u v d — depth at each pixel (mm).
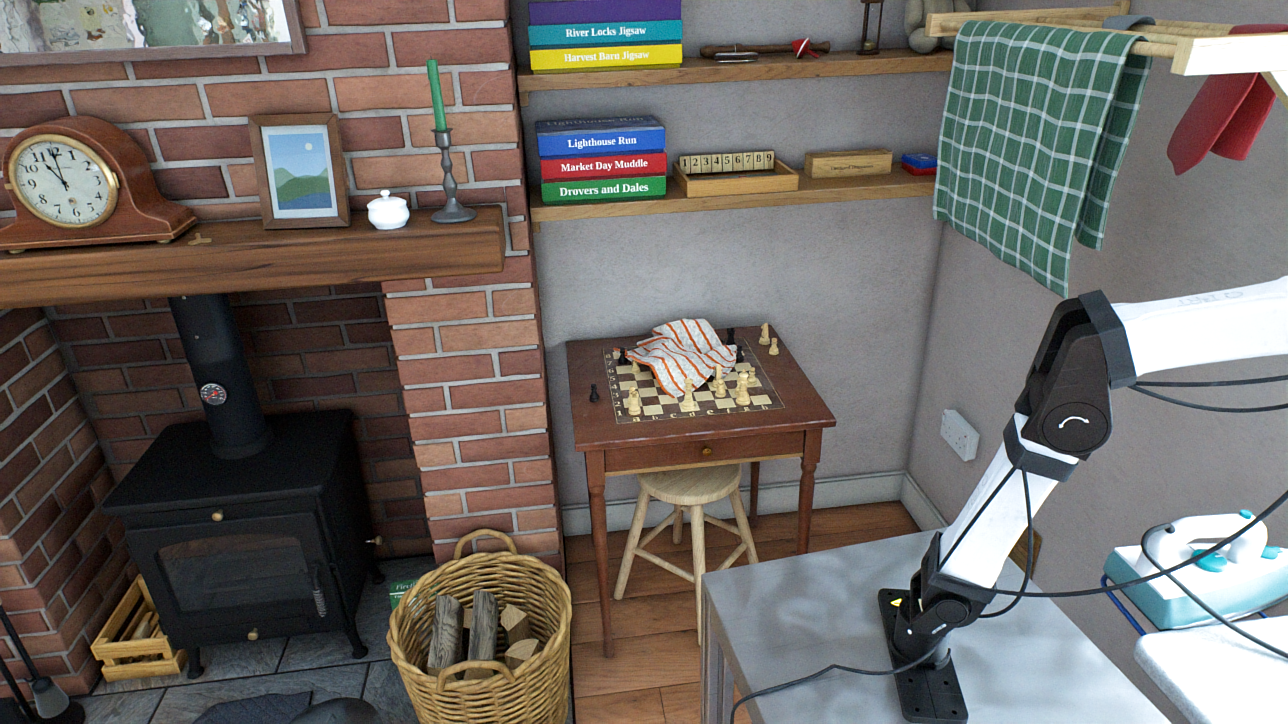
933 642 889
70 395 2068
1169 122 1404
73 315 2013
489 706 1653
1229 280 1307
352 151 1526
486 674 1730
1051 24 1281
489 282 1680
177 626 1953
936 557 855
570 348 2193
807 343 2369
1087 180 1063
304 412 2151
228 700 2013
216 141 1482
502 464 1892
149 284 1425
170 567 1963
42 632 1937
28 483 1880
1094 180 1108
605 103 1975
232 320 1860
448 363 1752
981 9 1963
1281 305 636
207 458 1955
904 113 2090
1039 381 757
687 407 1863
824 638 967
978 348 2115
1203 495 1399
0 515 1781
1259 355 659
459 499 1921
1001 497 789
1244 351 660
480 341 1736
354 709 1699
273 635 1999
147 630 2181
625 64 1718
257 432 1971
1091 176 1115
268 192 1465
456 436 1838
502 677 1623
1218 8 1283
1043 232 1170
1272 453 1254
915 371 2467
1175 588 1015
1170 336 672
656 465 1832
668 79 1739
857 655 941
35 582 1882
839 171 2009
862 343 2395
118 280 1414
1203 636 999
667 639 2151
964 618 848
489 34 1462
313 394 2196
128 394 2122
